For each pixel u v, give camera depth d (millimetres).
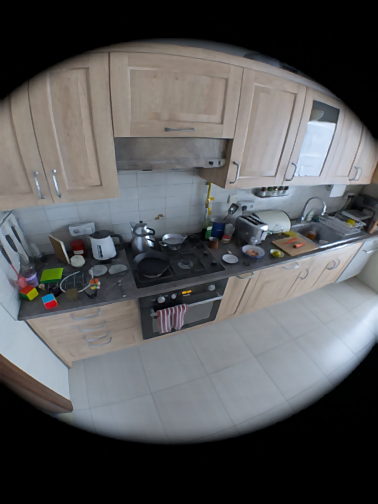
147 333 1428
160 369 1516
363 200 2115
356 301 2128
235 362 1572
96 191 951
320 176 1385
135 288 1163
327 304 2110
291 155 1187
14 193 834
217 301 1466
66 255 1286
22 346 911
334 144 1241
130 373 1477
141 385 1399
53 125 729
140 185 1338
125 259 1401
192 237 1628
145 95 766
